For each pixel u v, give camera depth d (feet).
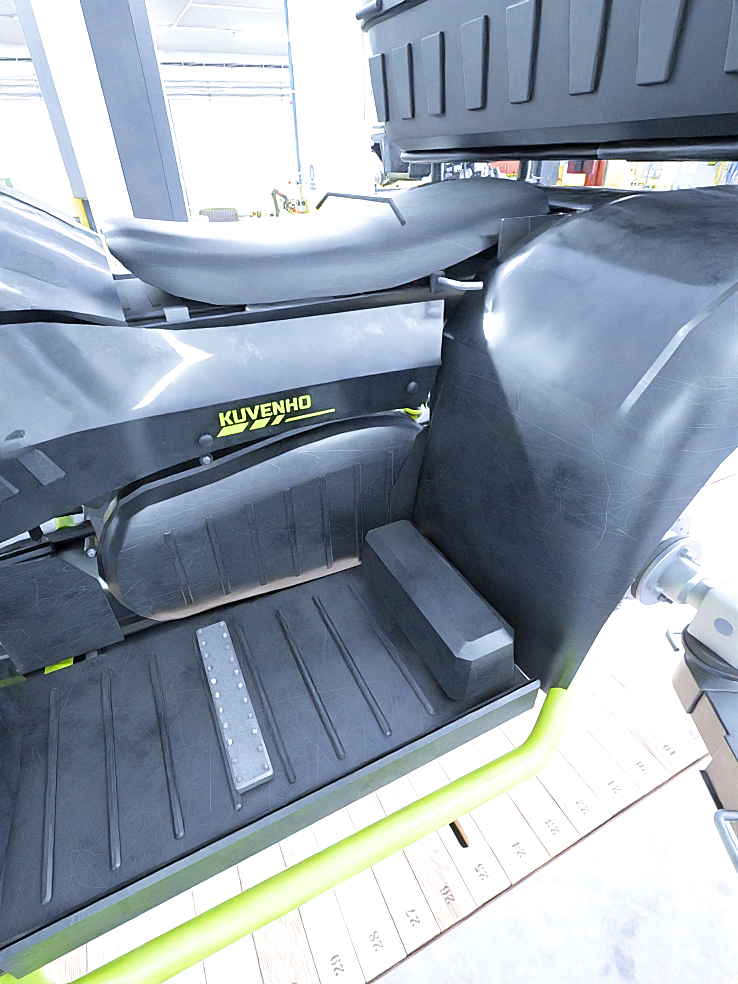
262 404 2.212
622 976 4.151
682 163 23.798
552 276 2.120
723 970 4.166
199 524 2.377
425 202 2.680
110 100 5.222
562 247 2.176
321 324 2.282
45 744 2.073
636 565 1.841
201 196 29.020
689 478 1.707
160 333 2.020
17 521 1.982
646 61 1.997
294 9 12.006
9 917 1.597
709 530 8.953
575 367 1.921
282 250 2.217
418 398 2.511
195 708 2.192
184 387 2.066
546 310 2.080
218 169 28.723
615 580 1.870
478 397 2.307
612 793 5.336
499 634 2.051
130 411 1.971
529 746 2.065
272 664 2.373
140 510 2.276
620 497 1.786
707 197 2.330
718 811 2.281
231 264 2.140
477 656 1.998
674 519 1.768
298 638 2.498
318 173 13.208
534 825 5.103
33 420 1.826
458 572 2.383
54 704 2.200
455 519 2.553
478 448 2.313
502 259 2.400
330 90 12.281
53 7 4.748
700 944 4.306
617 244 2.047
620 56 2.103
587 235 2.156
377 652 2.416
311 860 1.772
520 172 4.421
